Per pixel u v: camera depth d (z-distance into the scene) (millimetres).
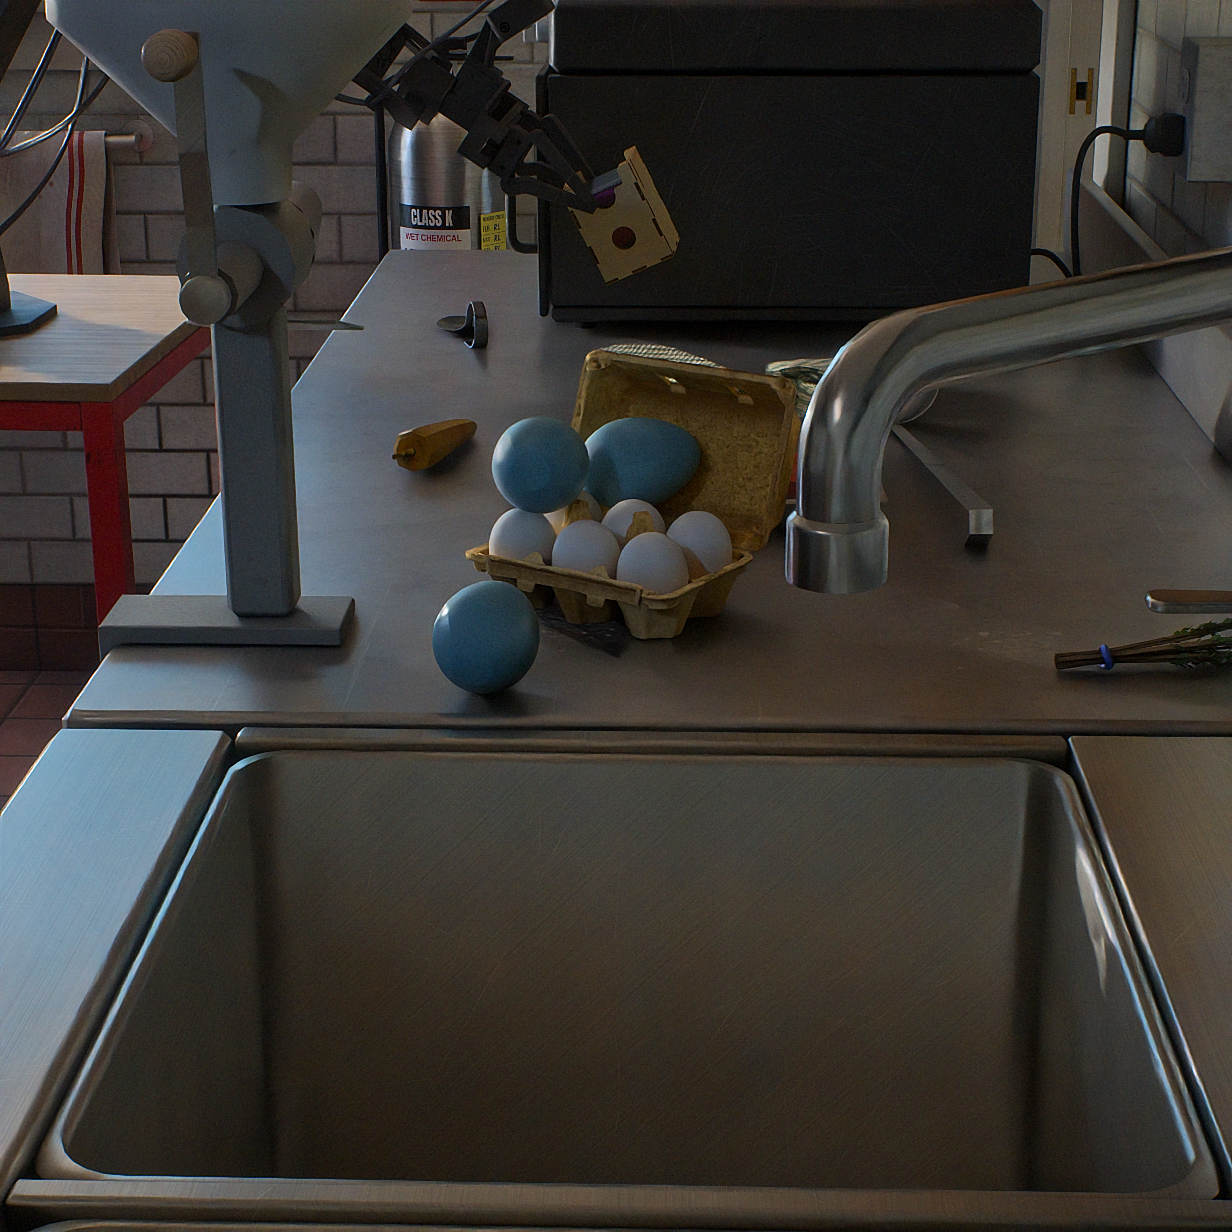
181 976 1090
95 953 1032
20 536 3866
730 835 1262
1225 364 1775
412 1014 1304
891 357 563
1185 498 1686
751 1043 1302
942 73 2126
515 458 1421
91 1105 930
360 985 1300
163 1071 1055
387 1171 1338
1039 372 2052
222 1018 1185
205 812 1193
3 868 1114
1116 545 1582
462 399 1970
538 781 1255
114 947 1040
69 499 3842
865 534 566
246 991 1247
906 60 2115
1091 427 1875
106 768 1228
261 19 1220
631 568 1392
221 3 1214
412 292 2392
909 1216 842
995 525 1626
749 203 2162
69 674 3927
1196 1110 919
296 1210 849
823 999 1292
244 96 1266
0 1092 922
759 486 1497
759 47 2116
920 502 1679
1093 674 1352
